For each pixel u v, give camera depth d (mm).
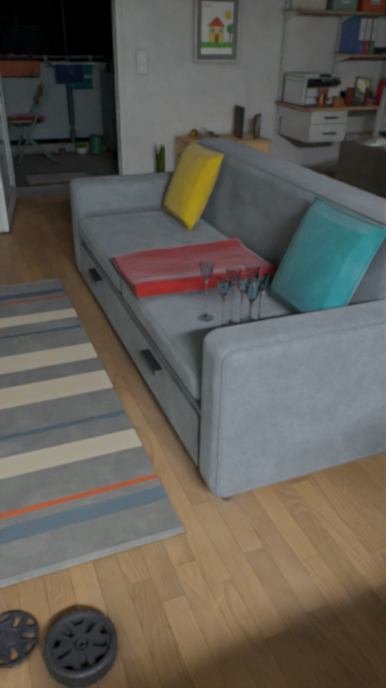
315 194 2196
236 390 1571
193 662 1384
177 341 1909
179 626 1465
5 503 1821
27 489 1878
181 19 4933
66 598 1530
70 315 3011
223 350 1527
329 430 1798
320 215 1991
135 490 1884
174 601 1529
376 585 1587
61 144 6838
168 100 5205
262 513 1813
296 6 5117
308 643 1433
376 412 1844
